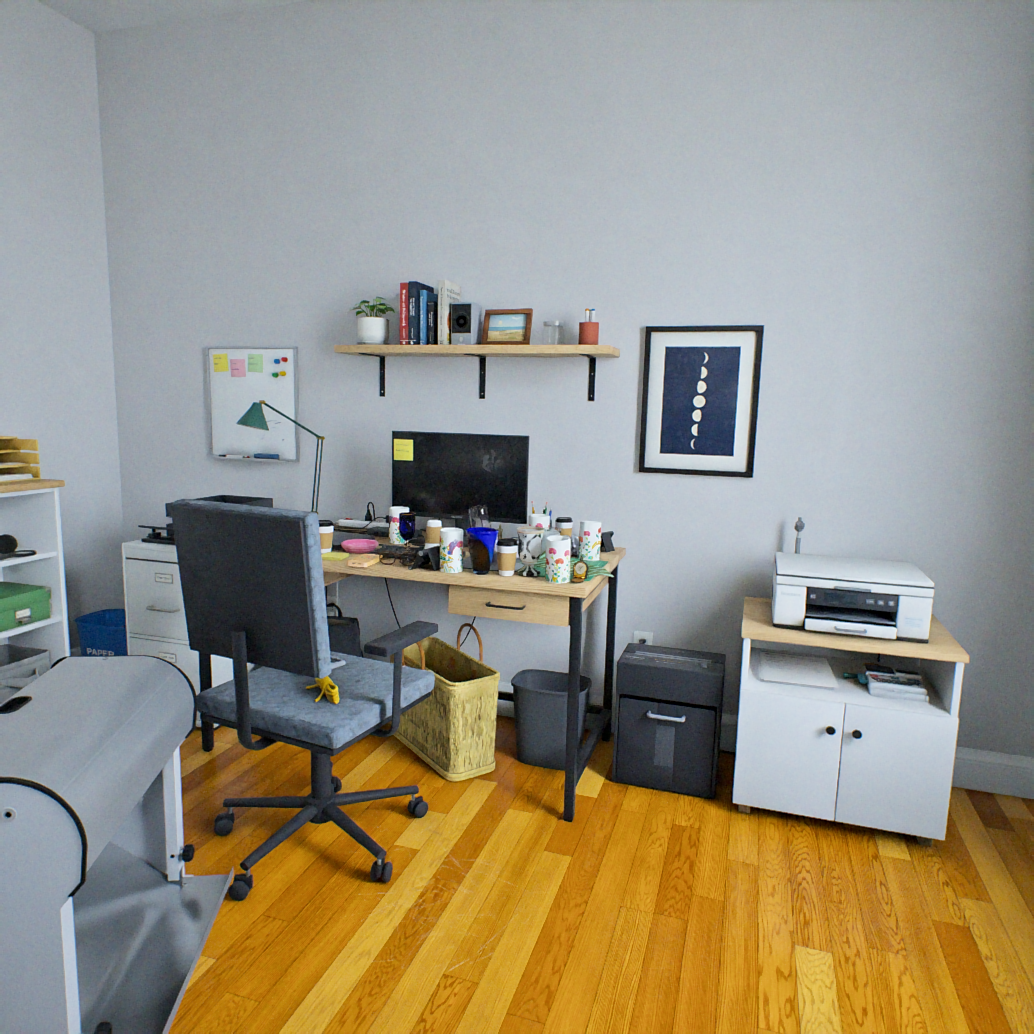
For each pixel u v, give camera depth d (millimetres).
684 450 2687
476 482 2746
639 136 2598
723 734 2778
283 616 1752
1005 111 2273
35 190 3003
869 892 1988
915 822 2164
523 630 2983
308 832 2197
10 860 1148
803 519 2605
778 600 2269
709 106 2518
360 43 2858
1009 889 2018
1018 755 2501
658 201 2608
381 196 2916
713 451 2656
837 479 2555
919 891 1998
